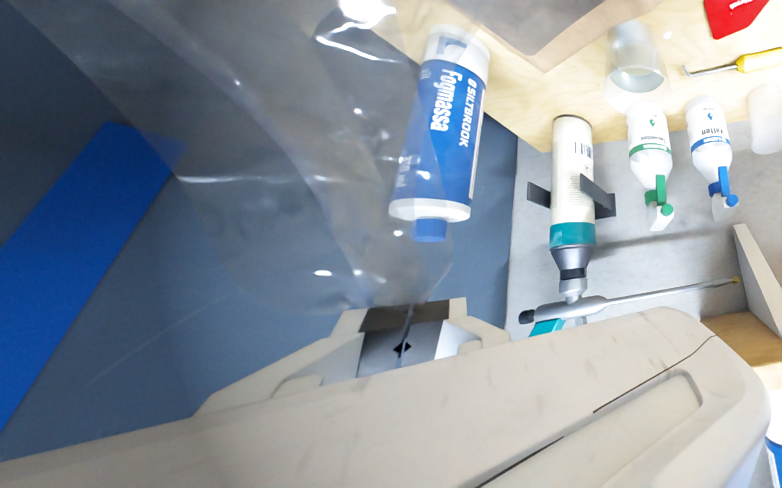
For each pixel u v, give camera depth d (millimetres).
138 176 155
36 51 136
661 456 55
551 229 352
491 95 348
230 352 176
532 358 74
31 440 123
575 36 284
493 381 64
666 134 410
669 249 441
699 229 450
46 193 133
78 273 137
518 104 372
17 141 129
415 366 62
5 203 125
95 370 137
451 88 237
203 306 169
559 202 359
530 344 78
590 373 75
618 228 455
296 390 56
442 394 57
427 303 93
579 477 52
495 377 65
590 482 52
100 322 140
